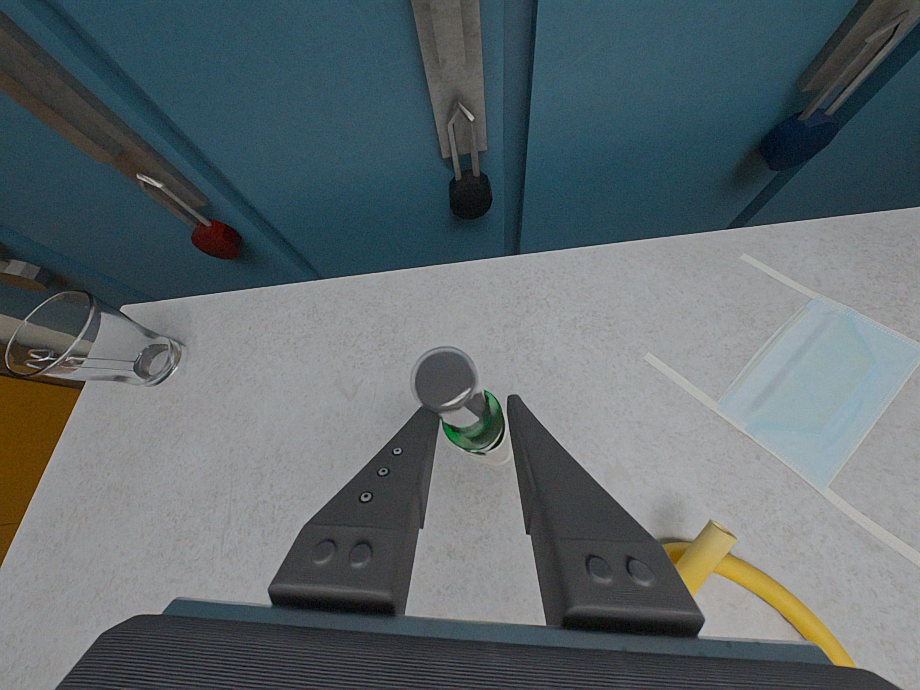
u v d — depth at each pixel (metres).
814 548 0.185
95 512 0.276
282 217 0.360
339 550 0.058
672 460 0.216
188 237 0.382
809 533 0.188
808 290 0.246
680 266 0.274
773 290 0.251
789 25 0.215
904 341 0.219
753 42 0.224
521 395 0.253
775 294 0.250
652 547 0.059
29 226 0.352
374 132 0.274
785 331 0.236
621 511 0.067
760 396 0.222
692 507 0.204
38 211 0.333
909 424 0.201
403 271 0.326
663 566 0.055
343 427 0.268
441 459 0.243
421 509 0.080
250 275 0.462
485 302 0.294
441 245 0.420
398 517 0.066
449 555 0.217
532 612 0.196
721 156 0.312
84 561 0.260
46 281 0.410
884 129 0.290
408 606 0.209
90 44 0.221
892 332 0.223
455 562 0.214
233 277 0.465
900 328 0.224
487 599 0.203
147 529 0.261
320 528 0.063
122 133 0.252
